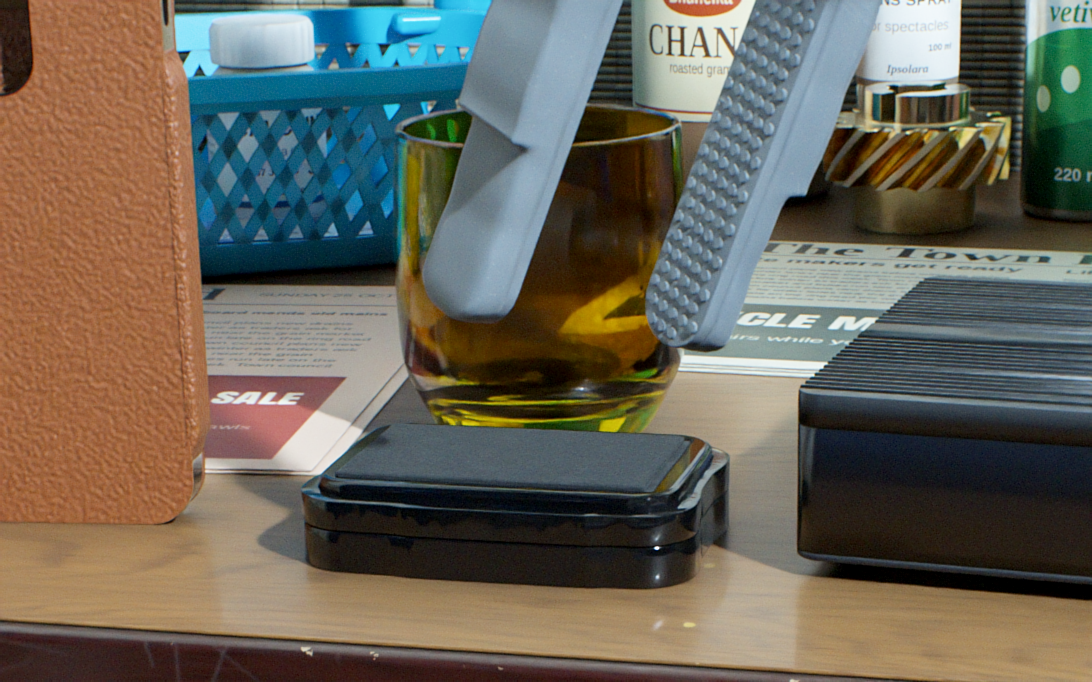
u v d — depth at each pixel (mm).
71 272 668
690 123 1064
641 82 1077
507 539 632
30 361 677
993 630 597
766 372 819
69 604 629
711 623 606
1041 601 615
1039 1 1017
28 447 685
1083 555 608
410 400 801
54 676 619
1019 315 691
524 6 592
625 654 588
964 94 1011
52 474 687
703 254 651
